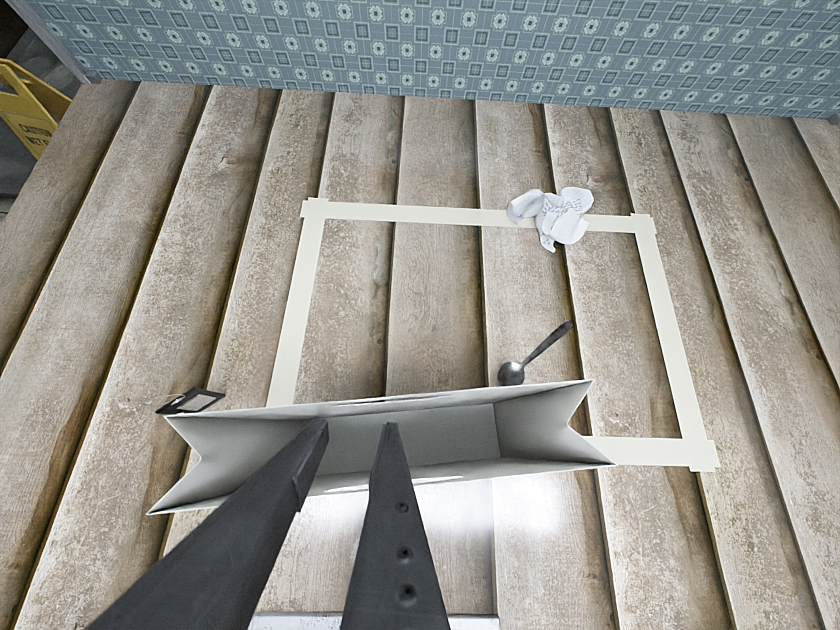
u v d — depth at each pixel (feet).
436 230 2.053
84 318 1.770
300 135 2.287
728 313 1.927
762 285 2.002
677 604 1.423
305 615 1.338
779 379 1.797
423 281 1.925
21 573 1.375
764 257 2.075
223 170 2.155
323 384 1.695
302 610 1.367
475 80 2.346
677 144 2.394
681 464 1.623
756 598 1.441
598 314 1.893
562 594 1.420
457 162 2.255
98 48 2.215
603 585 1.437
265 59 2.252
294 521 1.478
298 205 2.080
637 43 2.102
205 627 0.185
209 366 1.705
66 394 1.631
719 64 2.205
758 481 1.610
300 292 1.870
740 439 1.677
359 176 2.180
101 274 1.864
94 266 1.879
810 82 2.297
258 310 1.823
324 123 2.335
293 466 0.309
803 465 1.644
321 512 1.494
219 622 0.195
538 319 1.868
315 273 1.917
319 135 2.294
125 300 1.814
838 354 1.862
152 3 1.973
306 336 1.781
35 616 1.328
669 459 1.630
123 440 1.567
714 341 1.861
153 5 1.982
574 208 2.020
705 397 1.746
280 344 1.759
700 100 2.438
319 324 1.808
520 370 1.753
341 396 1.677
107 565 1.396
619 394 1.735
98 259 1.896
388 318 1.836
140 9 2.003
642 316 1.899
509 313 1.874
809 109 2.481
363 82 2.380
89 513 1.459
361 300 1.868
